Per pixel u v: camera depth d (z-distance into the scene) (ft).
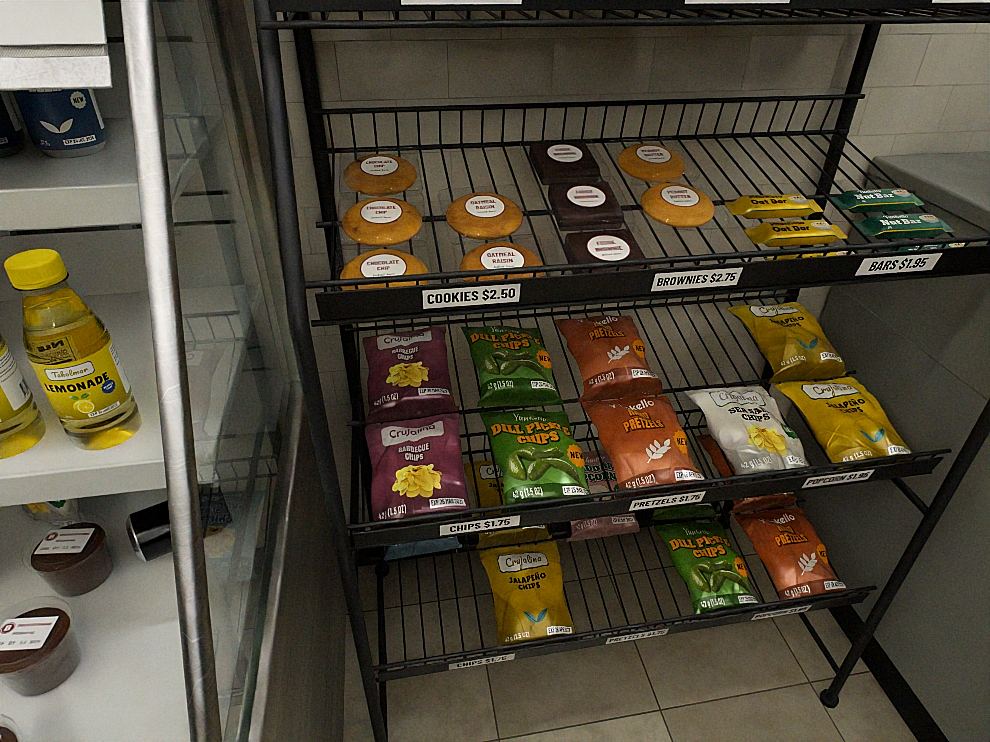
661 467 2.771
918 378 3.452
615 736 3.795
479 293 2.160
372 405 3.017
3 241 2.712
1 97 2.026
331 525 2.343
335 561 3.826
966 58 3.410
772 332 3.437
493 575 3.490
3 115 2.038
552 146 2.891
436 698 3.967
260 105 2.781
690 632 4.361
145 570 2.745
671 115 3.296
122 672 2.373
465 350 3.880
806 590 3.467
